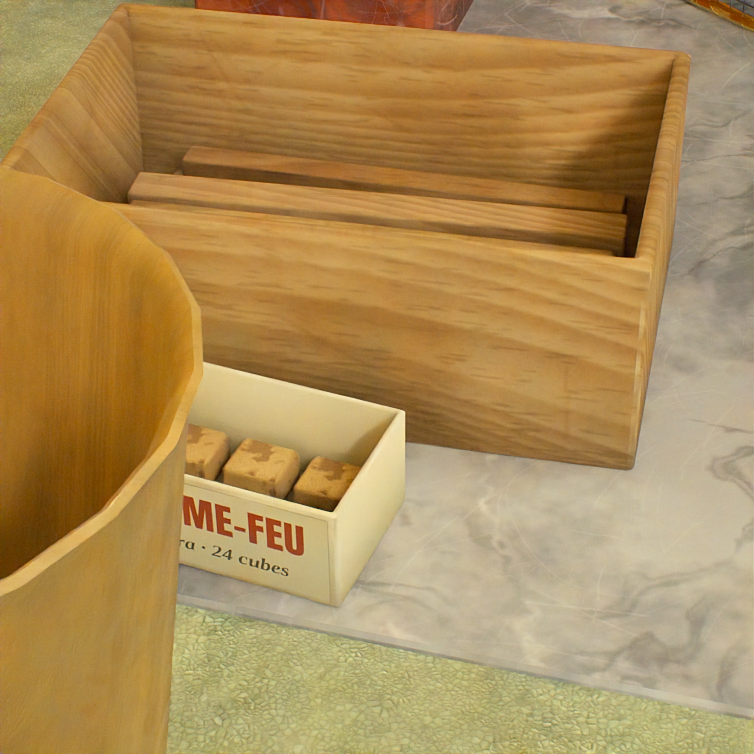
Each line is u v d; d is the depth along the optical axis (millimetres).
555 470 836
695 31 1183
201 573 785
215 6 1158
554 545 796
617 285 777
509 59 940
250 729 720
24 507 710
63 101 897
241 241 806
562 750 709
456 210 931
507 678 740
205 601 773
